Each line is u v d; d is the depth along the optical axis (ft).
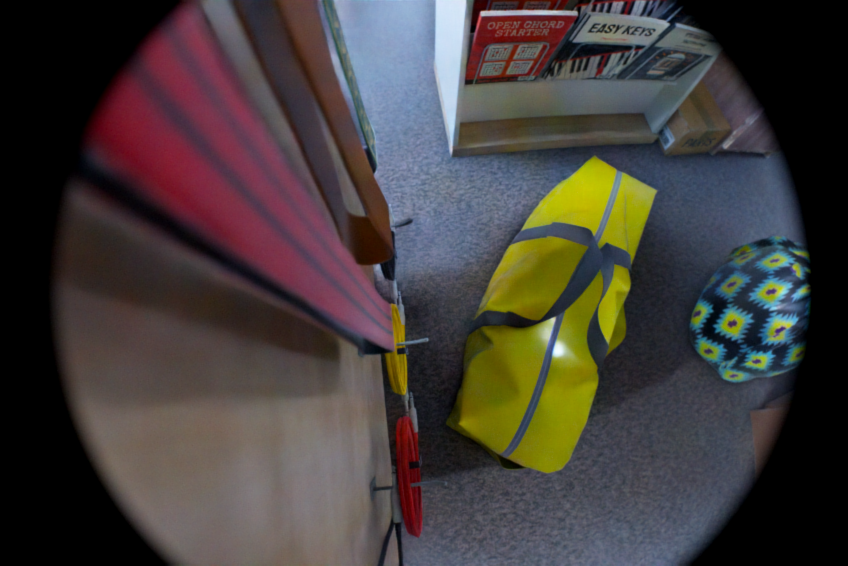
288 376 0.759
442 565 2.715
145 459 0.318
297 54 0.441
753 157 3.934
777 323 2.288
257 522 0.517
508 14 2.166
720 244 3.556
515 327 2.330
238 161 0.263
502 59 2.753
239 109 0.273
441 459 2.975
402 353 1.981
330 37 4.488
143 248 0.366
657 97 3.592
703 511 2.767
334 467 0.988
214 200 0.227
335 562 0.836
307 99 0.717
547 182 3.768
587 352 2.260
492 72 2.962
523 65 2.875
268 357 0.672
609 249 2.264
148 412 0.339
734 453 2.913
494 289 2.627
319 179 0.768
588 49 2.647
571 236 2.416
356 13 4.643
